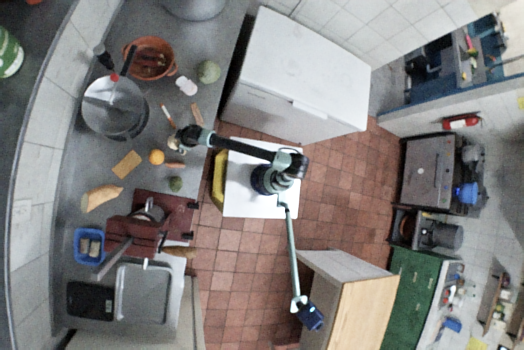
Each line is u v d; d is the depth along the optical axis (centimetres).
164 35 78.3
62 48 44.2
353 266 157.7
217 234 176.4
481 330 154.9
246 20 125.0
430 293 190.3
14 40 16.3
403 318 210.2
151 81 77.7
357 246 239.4
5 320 18.1
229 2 88.4
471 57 206.6
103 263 29.7
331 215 222.1
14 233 39.8
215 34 86.8
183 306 118.5
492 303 154.7
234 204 102.0
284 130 166.3
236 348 184.4
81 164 68.4
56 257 60.4
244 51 104.3
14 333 18.9
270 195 104.2
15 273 39.8
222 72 88.9
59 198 60.0
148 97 77.6
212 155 173.7
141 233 47.1
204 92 86.3
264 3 107.9
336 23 112.3
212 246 174.9
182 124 83.4
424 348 177.3
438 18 83.1
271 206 109.4
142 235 47.2
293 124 147.9
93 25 54.3
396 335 210.5
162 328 80.7
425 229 212.6
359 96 124.6
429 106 178.8
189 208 84.7
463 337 169.9
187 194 85.0
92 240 70.1
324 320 166.2
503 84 111.5
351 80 121.9
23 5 17.8
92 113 59.1
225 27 88.4
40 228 52.1
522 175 153.7
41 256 53.1
